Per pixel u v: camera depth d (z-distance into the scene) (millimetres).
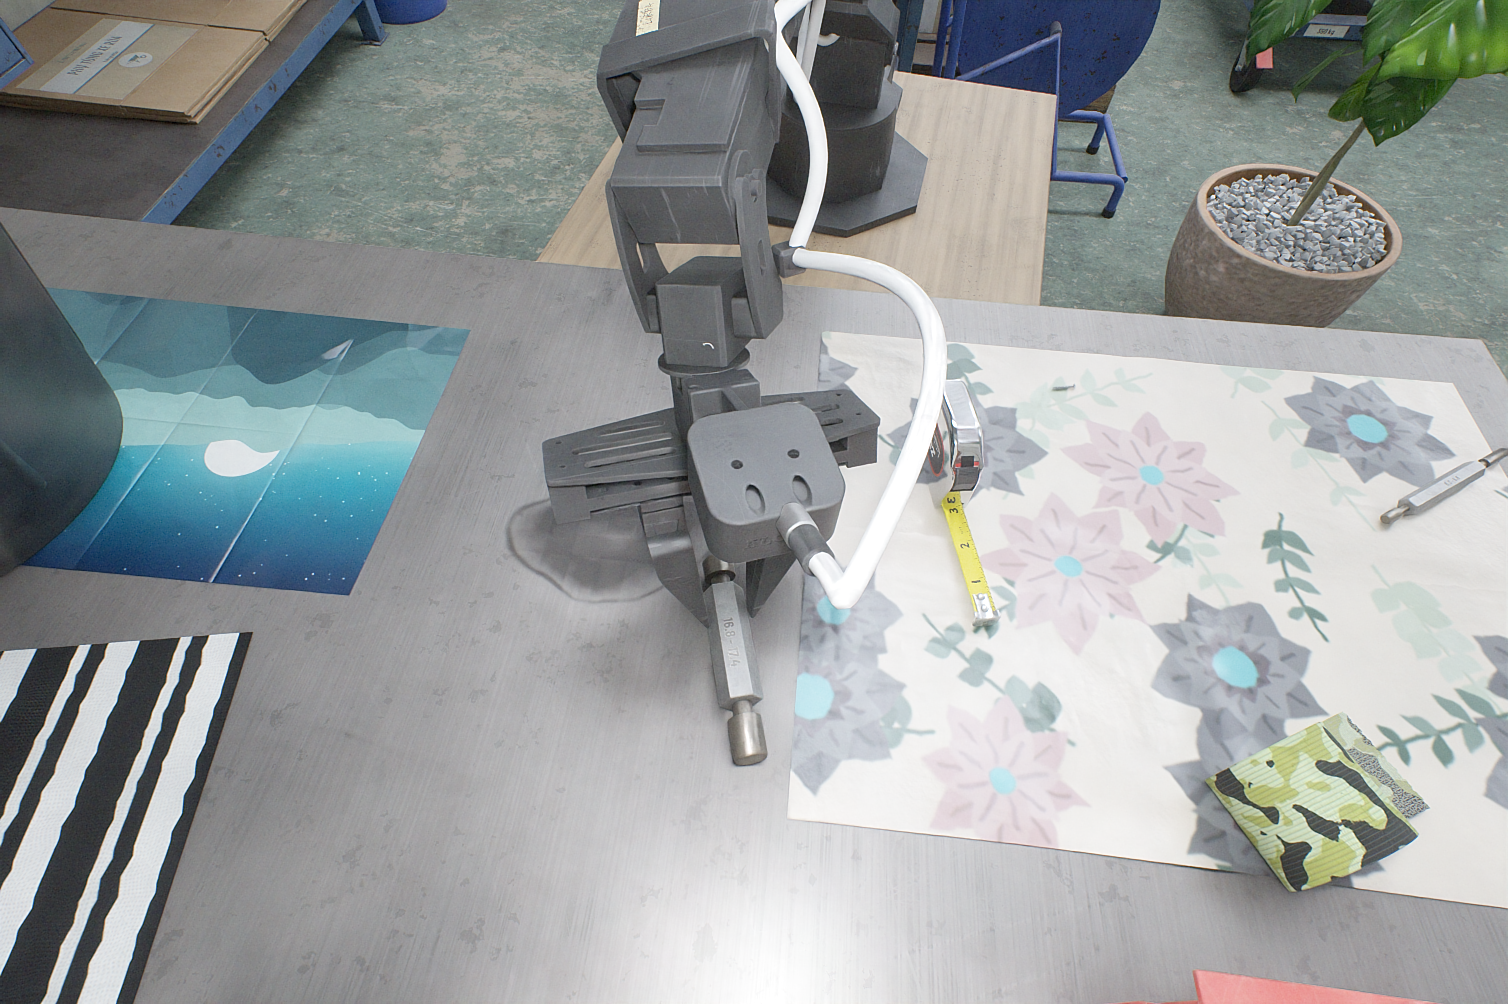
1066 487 475
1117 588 434
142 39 1997
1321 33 2295
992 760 379
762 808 363
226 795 360
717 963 328
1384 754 388
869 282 716
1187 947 337
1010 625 421
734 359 326
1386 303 1886
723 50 295
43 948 325
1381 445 503
